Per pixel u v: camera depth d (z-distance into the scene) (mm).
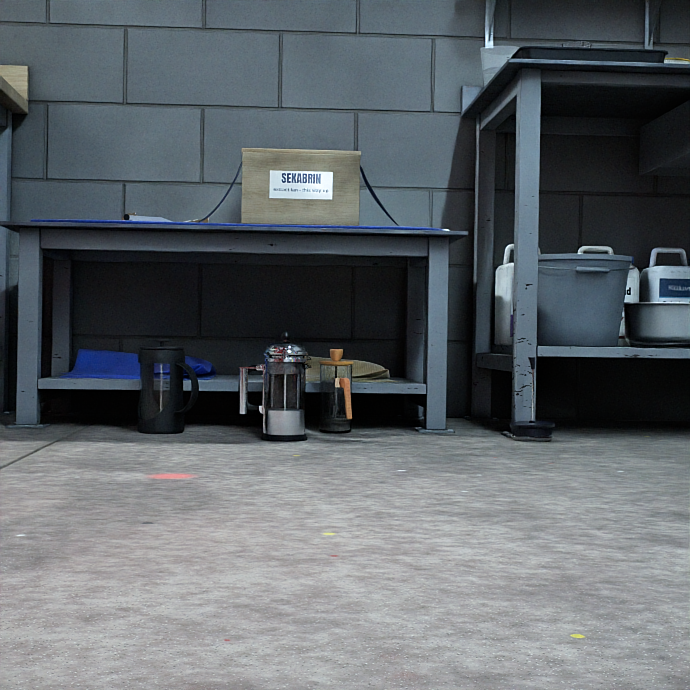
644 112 3467
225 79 3549
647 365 3633
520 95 2927
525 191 2926
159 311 3540
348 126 3572
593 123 3544
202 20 3544
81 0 3522
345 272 3574
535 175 2928
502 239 3603
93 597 1068
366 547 1346
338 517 1568
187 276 3545
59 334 3441
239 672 837
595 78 2946
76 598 1063
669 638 954
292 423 2702
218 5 3547
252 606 1043
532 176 2927
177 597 1074
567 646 923
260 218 3086
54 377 3080
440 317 3036
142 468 2106
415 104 3585
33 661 857
